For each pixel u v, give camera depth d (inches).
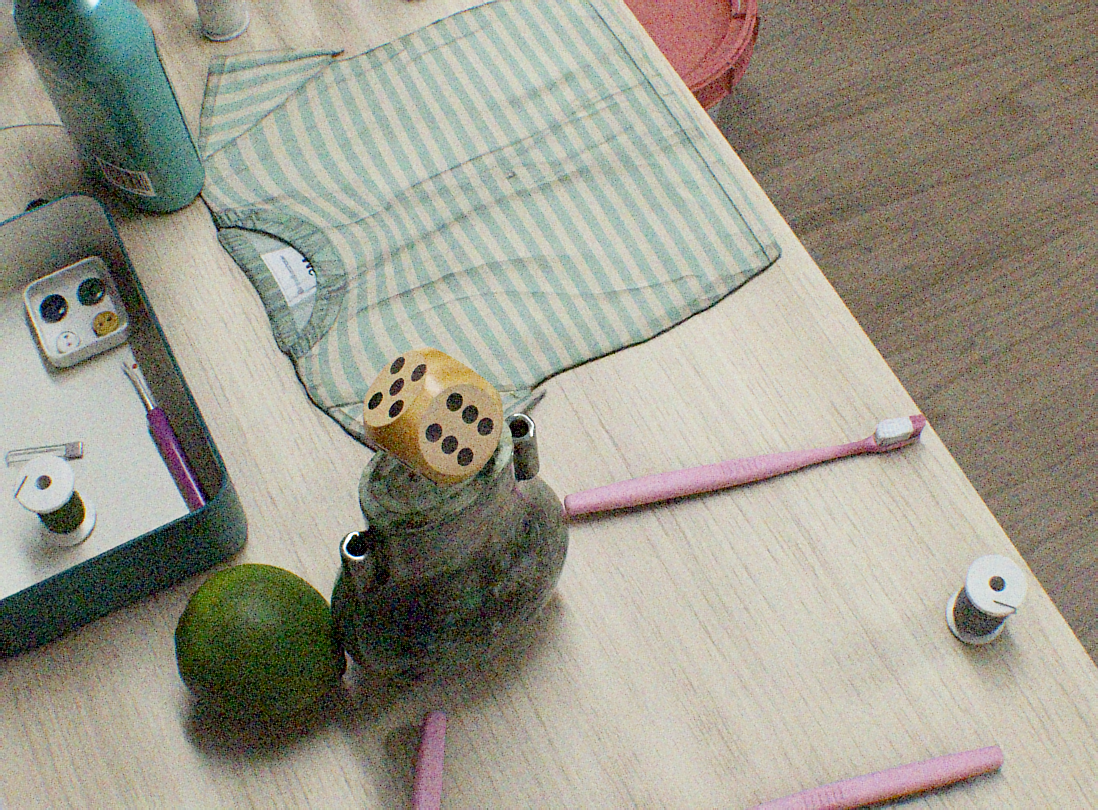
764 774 27.88
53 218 31.37
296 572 29.80
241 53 35.63
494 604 26.15
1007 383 73.05
